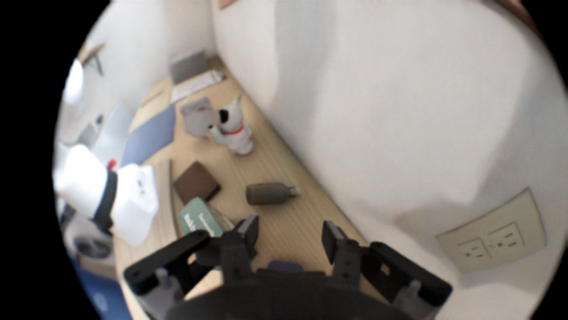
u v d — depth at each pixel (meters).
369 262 0.078
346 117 0.172
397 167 0.142
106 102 0.327
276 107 0.337
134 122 0.386
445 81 0.069
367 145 0.165
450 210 0.104
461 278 0.099
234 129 0.288
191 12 0.457
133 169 0.194
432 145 0.101
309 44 0.154
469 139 0.071
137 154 0.294
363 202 0.223
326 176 0.287
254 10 0.198
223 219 0.190
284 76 0.240
